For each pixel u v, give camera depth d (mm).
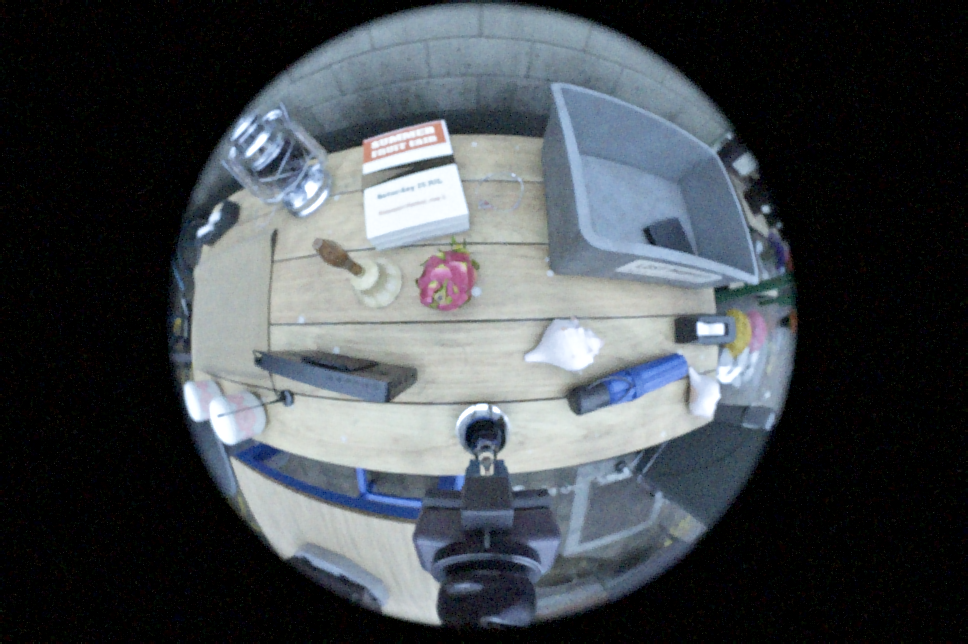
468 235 355
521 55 528
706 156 261
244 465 267
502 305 346
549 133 302
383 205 301
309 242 346
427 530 106
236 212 336
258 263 331
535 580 84
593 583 946
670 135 259
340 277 342
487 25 379
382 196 302
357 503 305
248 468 266
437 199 304
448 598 60
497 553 84
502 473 177
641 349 346
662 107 608
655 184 379
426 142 315
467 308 343
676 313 356
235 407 235
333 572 206
